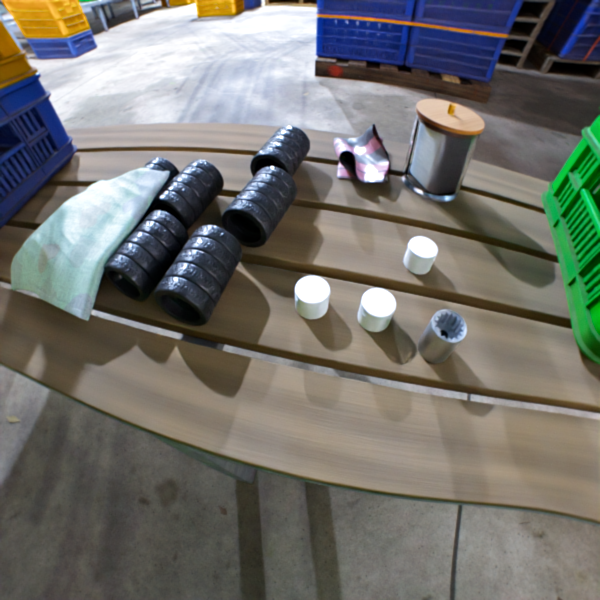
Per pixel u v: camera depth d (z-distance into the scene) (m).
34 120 0.409
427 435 0.253
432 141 0.365
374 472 0.239
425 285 0.338
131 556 0.578
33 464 0.677
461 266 0.352
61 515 0.615
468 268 0.351
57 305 0.287
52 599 0.530
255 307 0.325
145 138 0.530
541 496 0.215
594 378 0.270
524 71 2.392
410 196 0.419
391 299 0.296
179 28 3.342
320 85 1.877
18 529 0.595
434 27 1.609
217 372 0.288
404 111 1.672
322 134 0.510
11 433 0.719
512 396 0.273
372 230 0.382
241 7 3.766
